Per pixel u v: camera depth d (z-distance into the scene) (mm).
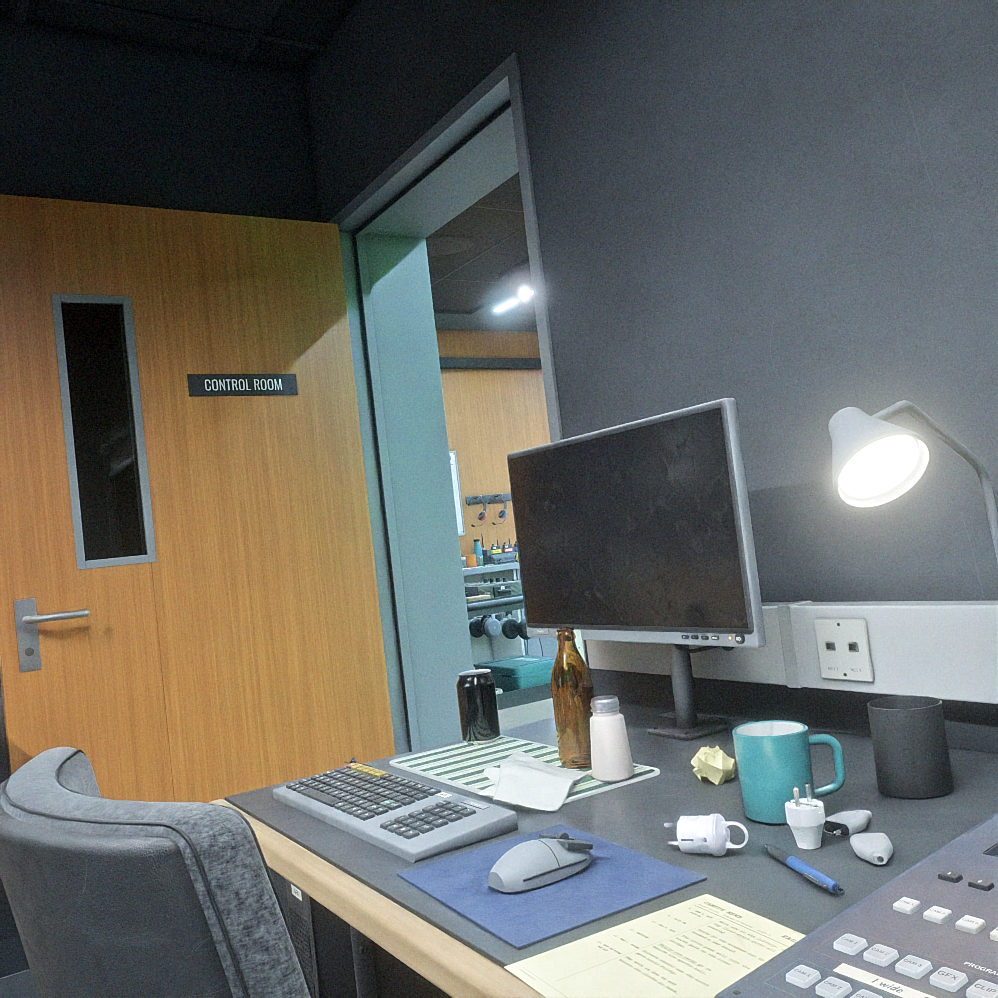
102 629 2335
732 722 1556
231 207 2791
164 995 527
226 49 2780
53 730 2256
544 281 1971
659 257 1676
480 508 7466
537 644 7031
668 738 1494
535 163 1968
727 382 1562
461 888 936
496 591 3451
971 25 1177
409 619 2852
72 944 562
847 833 963
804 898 826
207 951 520
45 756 758
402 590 2834
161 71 2721
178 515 2458
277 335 2648
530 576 1681
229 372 2566
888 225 1293
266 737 2521
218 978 520
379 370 2882
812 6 1371
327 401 2708
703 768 1215
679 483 1344
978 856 732
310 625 2616
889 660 1264
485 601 3277
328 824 1228
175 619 2428
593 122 1802
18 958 2161
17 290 2309
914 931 647
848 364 1363
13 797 637
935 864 733
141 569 2397
